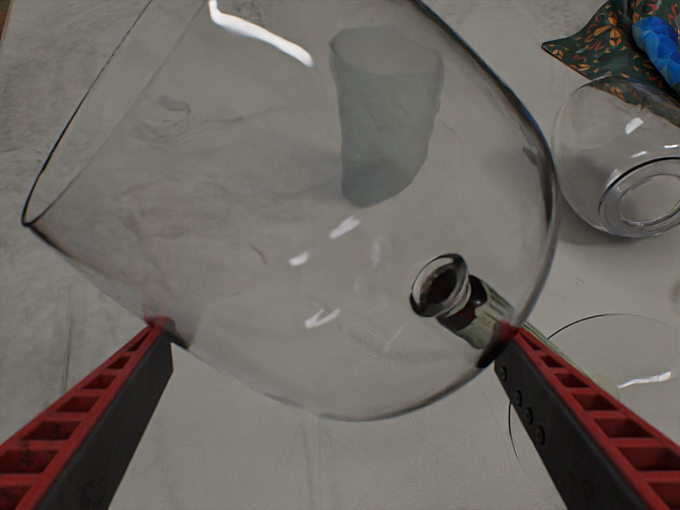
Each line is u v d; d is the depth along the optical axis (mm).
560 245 388
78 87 548
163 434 293
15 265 379
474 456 283
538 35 619
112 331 340
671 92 522
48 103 527
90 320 346
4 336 338
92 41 619
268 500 268
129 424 106
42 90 544
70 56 594
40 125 501
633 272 370
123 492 272
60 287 365
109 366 112
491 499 268
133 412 108
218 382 314
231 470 279
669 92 522
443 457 283
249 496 270
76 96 536
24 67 577
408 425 295
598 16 597
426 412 300
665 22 528
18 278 371
